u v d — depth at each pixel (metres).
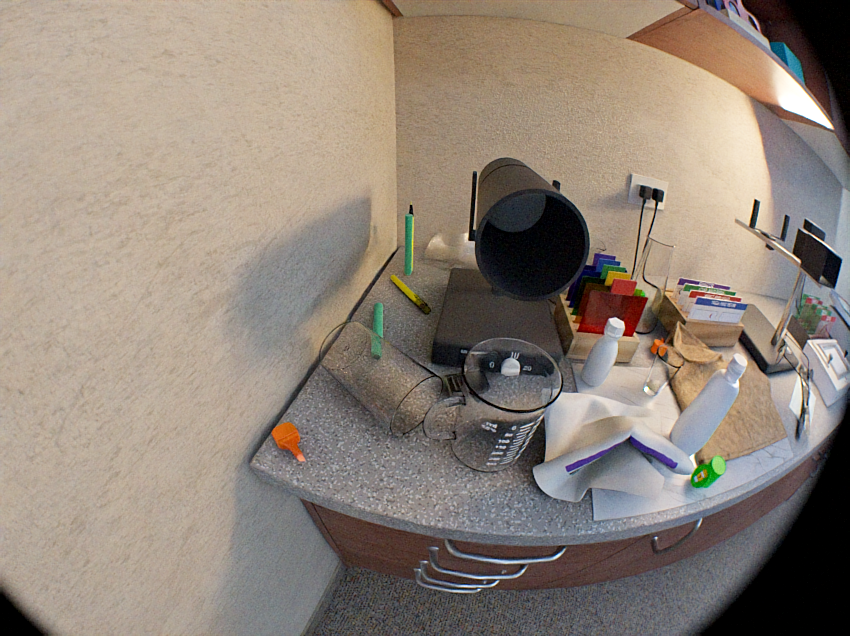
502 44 0.501
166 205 0.174
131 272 0.154
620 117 0.472
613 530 0.146
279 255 0.313
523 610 0.441
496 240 0.359
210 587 0.179
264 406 0.306
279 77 0.260
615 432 0.184
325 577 0.542
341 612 0.521
